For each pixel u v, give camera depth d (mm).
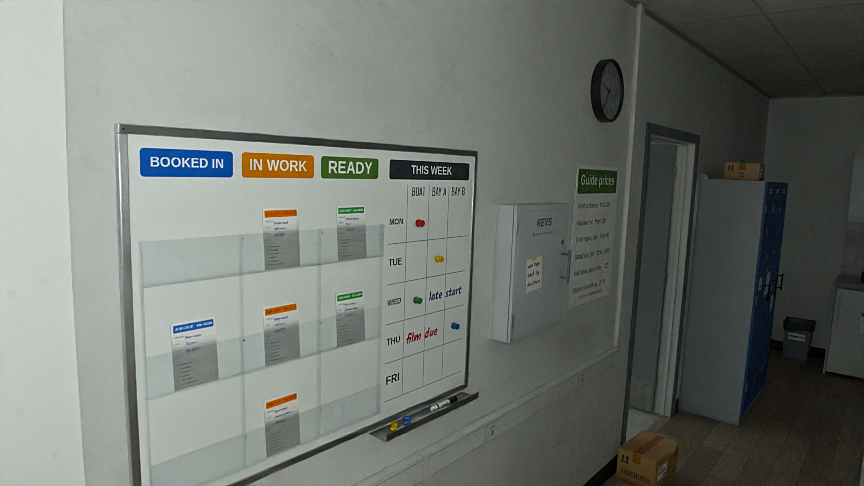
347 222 1575
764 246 4080
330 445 1614
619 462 3389
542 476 2724
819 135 5725
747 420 4276
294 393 1500
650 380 4343
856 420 4298
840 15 2980
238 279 1338
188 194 1222
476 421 2200
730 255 4124
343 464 1688
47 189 866
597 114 2722
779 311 6086
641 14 2979
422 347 1892
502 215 2140
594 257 2896
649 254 4281
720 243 4162
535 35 2251
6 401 853
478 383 2202
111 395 1153
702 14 3120
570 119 2549
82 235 1081
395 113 1699
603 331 3102
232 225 1311
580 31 2537
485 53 2010
